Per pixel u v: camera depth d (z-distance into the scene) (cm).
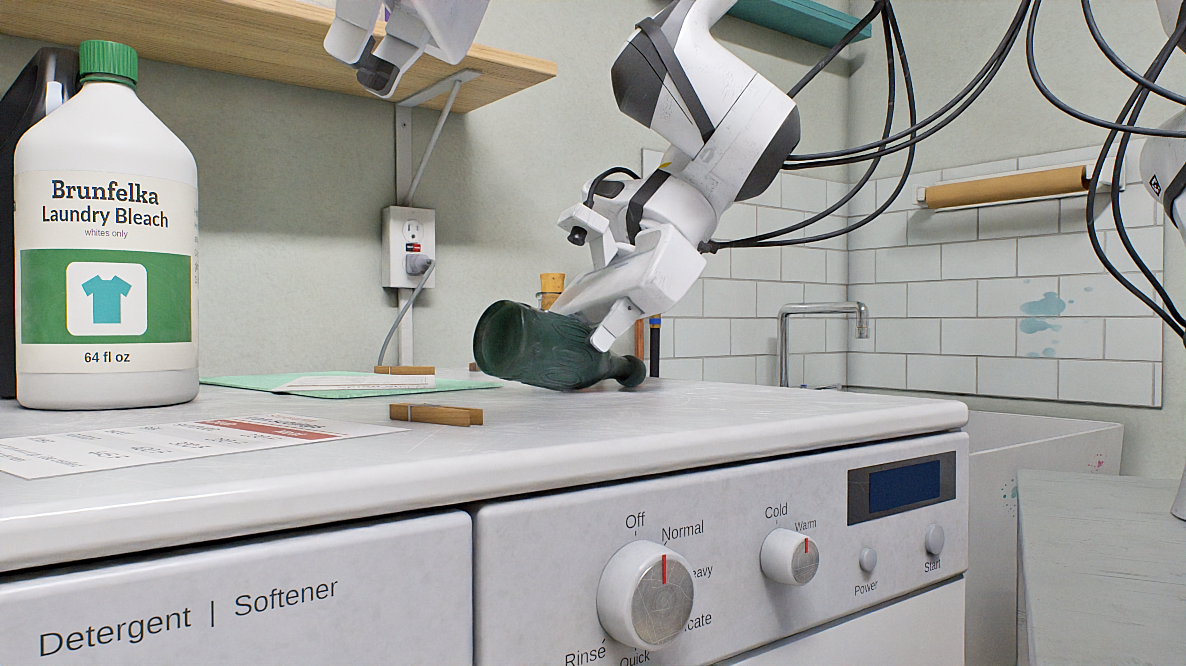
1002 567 115.4
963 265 164.8
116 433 45.6
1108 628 47.1
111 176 57.9
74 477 33.0
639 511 44.2
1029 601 51.9
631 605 41.0
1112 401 143.8
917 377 172.9
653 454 44.7
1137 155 140.4
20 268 58.3
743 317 165.0
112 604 29.1
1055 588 54.2
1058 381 151.0
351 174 115.7
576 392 73.5
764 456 50.8
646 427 48.8
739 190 77.0
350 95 115.5
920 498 60.9
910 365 174.1
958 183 156.4
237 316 106.7
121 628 29.3
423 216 119.0
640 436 45.1
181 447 40.4
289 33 90.9
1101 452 133.7
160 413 56.4
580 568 41.8
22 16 85.9
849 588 55.8
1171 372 137.4
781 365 161.7
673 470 46.2
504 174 131.1
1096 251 75.1
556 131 137.1
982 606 112.7
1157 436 139.1
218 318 105.3
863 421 56.7
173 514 30.2
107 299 57.9
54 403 57.4
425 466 36.7
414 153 121.5
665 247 69.4
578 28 139.6
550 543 40.6
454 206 125.7
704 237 79.6
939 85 169.1
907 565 60.1
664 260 69.0
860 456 56.4
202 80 103.8
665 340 151.9
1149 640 45.3
